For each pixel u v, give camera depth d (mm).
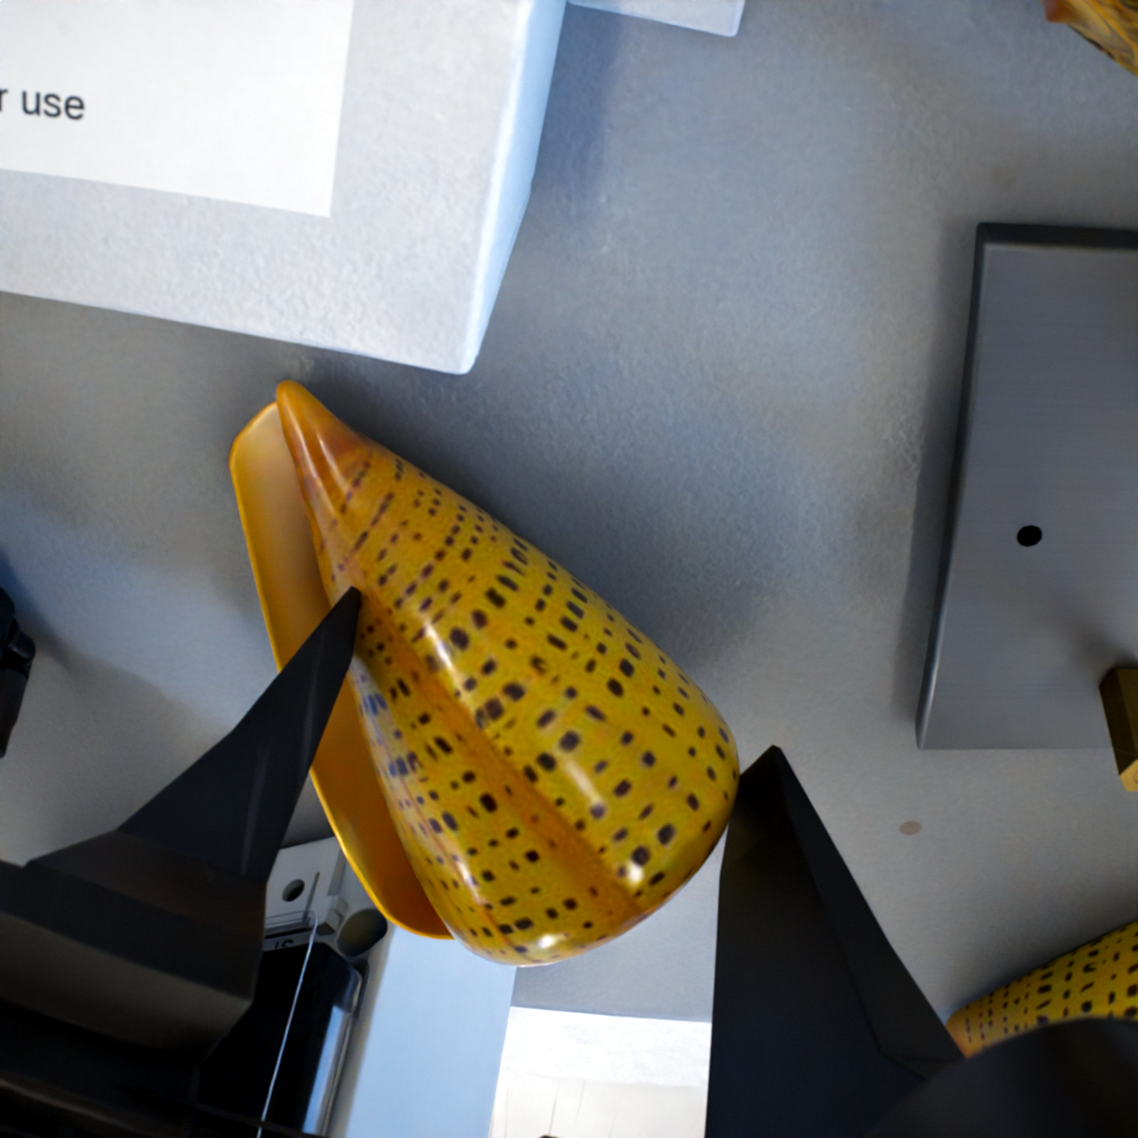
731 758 189
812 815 185
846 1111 151
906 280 169
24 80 116
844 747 227
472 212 122
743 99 157
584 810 173
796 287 173
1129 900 248
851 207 164
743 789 198
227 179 122
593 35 154
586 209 169
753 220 167
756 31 151
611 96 159
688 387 185
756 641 213
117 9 111
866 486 191
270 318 132
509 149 119
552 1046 310
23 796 270
